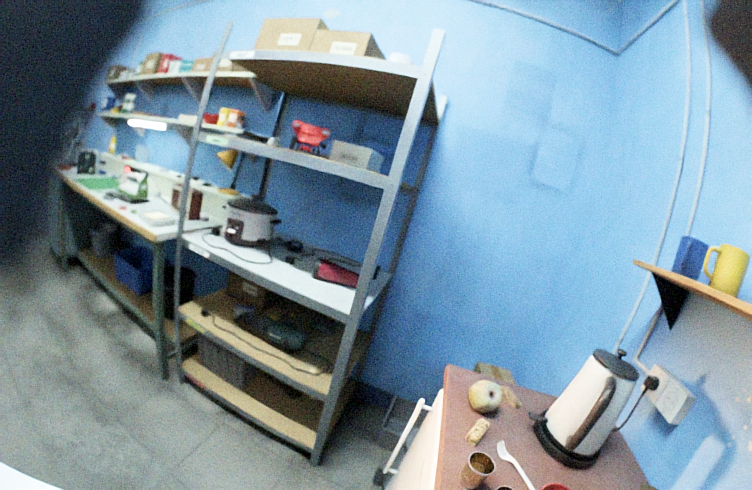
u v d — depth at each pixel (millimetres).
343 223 1502
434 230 1399
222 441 1053
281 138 1502
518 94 1180
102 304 1461
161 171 1592
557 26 1031
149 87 1632
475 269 1384
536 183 1241
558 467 406
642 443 427
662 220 625
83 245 1676
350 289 1116
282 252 1280
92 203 1165
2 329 679
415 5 1196
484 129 1255
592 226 1101
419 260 1442
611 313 791
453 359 1492
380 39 1278
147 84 1600
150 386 1128
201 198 1286
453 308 1444
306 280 1066
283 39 936
